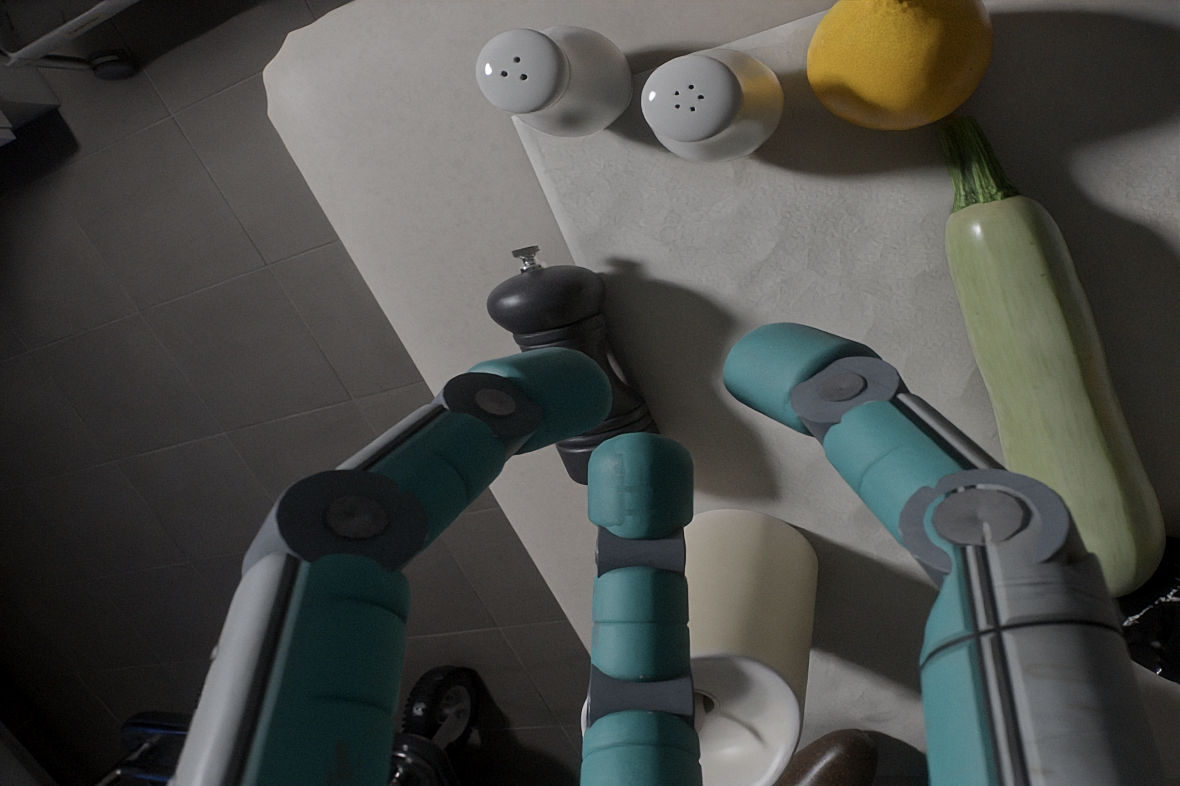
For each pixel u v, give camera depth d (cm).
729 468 39.2
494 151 35.5
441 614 147.6
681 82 24.7
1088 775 6.5
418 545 9.2
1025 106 29.1
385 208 38.0
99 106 119.0
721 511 40.0
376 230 38.7
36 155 126.1
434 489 10.0
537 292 32.4
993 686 7.3
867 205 32.1
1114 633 7.7
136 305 134.3
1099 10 27.3
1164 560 32.5
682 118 25.2
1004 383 30.2
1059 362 28.7
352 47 35.3
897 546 38.6
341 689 7.5
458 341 40.3
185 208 122.9
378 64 35.2
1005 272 28.2
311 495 9.0
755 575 34.1
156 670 180.8
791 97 31.1
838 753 42.0
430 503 9.9
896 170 31.2
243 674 7.3
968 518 8.7
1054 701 7.0
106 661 184.7
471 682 150.3
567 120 29.4
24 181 129.0
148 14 110.3
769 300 34.9
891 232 32.3
